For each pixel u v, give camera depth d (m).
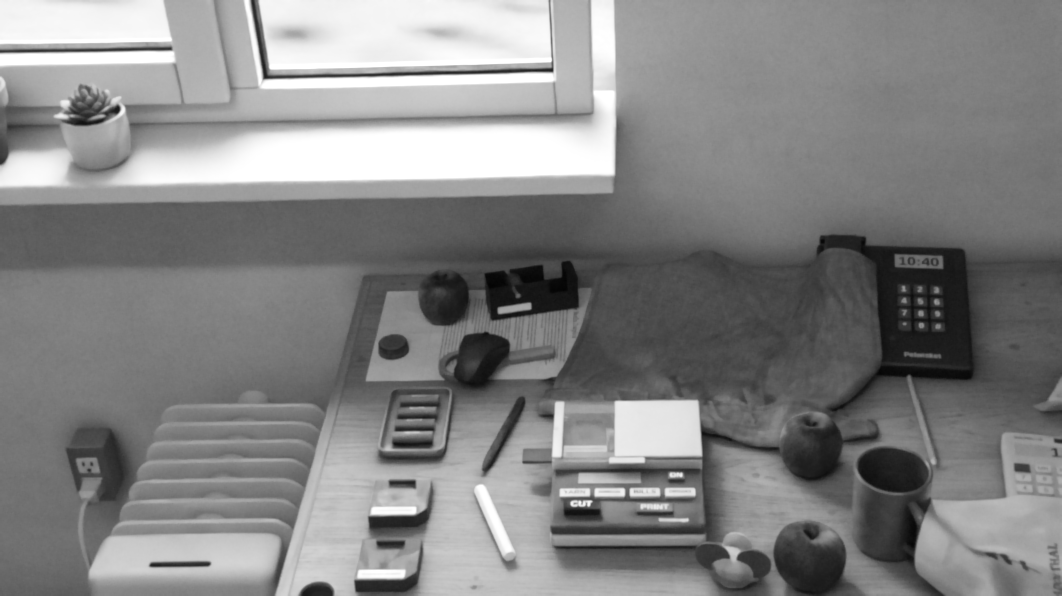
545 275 2.107
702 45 1.920
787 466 1.707
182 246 2.129
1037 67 1.914
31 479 2.379
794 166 2.007
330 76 2.008
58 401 2.292
